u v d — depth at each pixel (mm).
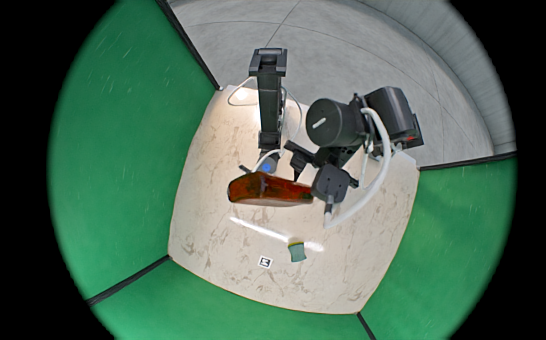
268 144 521
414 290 377
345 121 168
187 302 435
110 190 266
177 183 689
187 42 348
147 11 113
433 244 421
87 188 159
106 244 224
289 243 689
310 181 708
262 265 680
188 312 379
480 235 145
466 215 271
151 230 523
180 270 635
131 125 312
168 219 662
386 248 681
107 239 234
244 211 699
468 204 275
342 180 219
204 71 554
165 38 260
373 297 625
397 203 699
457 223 315
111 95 184
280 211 699
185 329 274
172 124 527
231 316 479
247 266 680
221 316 454
